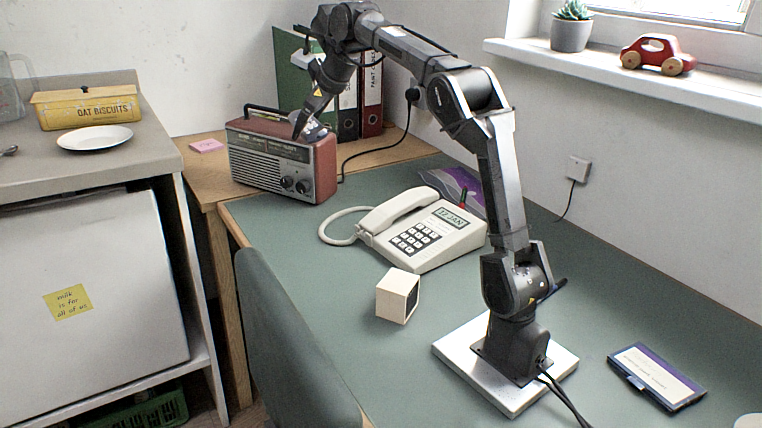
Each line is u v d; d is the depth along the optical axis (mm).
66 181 941
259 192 1247
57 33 1306
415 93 1458
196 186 1262
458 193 1259
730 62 894
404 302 801
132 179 1002
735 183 837
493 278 666
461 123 635
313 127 1018
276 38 1554
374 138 1597
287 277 933
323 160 1138
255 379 847
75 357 1148
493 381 701
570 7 1028
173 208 1238
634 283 941
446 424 657
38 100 1099
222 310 1364
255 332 739
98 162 989
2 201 901
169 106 1526
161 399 1411
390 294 807
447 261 979
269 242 1038
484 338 769
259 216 1134
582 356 772
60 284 1059
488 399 690
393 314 824
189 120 1576
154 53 1443
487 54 1262
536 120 1174
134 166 993
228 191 1241
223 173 1335
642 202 990
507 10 1172
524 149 1229
